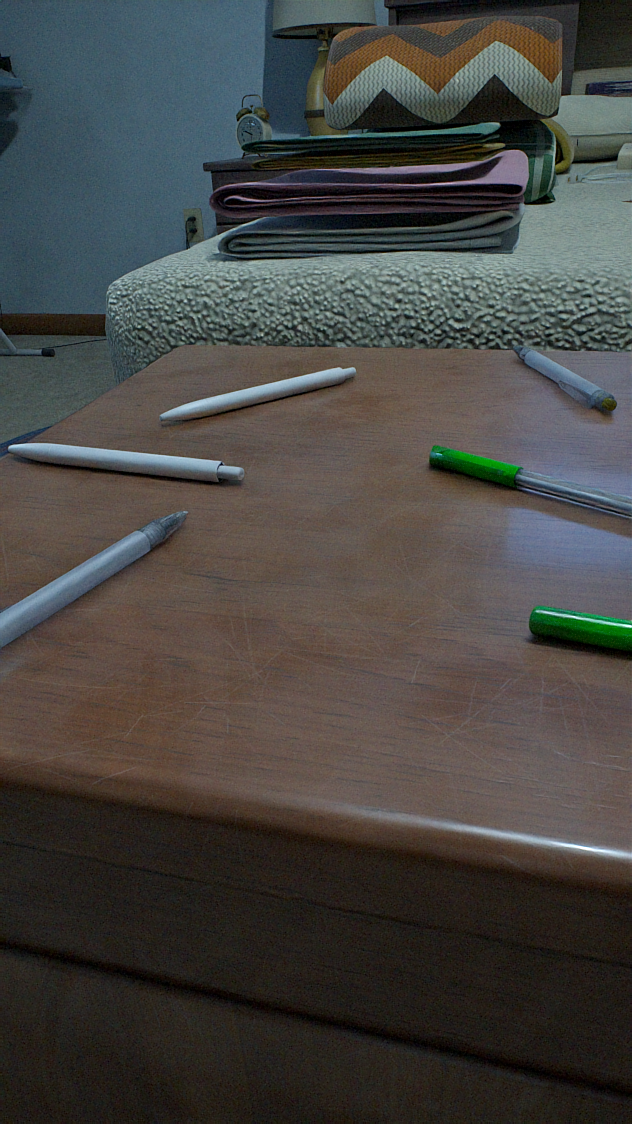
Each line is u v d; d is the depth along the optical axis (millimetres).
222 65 2543
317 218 848
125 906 263
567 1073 245
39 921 282
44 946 290
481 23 969
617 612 268
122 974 284
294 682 243
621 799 196
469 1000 239
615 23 2209
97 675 252
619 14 2197
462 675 242
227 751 218
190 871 217
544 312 636
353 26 2166
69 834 223
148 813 209
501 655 250
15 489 390
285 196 751
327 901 207
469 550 311
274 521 343
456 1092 259
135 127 2708
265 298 693
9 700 243
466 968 232
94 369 2682
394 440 423
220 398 473
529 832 188
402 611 275
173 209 2813
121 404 504
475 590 285
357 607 279
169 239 2871
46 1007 305
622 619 247
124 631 273
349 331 679
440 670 245
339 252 732
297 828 198
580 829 188
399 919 205
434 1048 256
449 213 827
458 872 189
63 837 224
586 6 2207
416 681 241
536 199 1013
